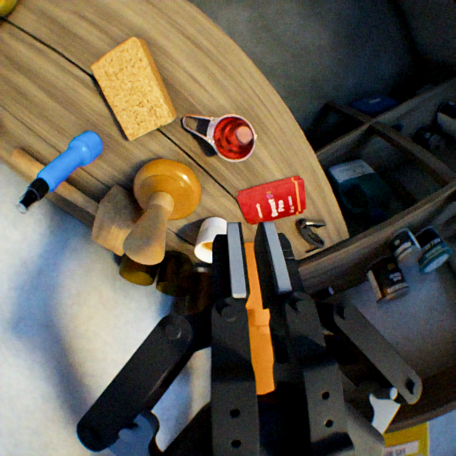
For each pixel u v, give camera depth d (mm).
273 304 68
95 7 65
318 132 887
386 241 347
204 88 167
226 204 303
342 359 58
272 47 561
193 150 230
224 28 499
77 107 163
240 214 319
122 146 220
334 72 604
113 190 256
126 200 265
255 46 566
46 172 133
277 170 250
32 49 72
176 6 88
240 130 205
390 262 374
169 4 85
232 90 169
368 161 591
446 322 251
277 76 677
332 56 538
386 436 112
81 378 208
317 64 592
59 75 120
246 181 267
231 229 80
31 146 188
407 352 307
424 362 249
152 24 102
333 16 362
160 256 177
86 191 276
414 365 268
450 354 194
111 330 305
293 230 345
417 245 272
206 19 103
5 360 115
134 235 161
